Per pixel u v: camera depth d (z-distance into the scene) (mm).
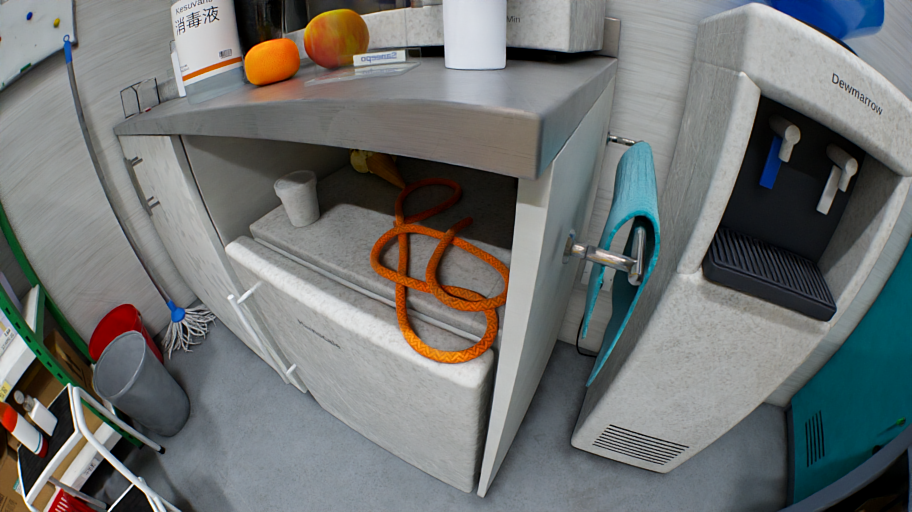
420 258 429
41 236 474
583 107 204
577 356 996
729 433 687
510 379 280
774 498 459
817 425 452
